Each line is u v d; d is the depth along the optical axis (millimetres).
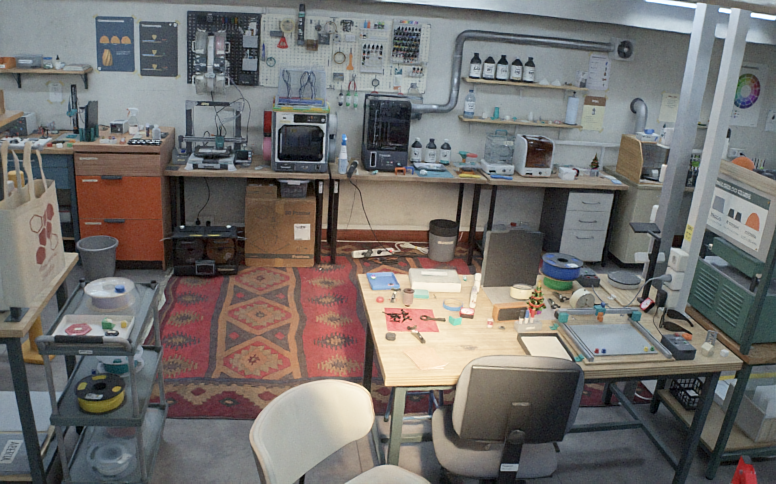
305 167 4819
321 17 4972
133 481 2475
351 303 4521
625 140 5448
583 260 5473
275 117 4661
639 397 3622
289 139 5135
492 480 2315
